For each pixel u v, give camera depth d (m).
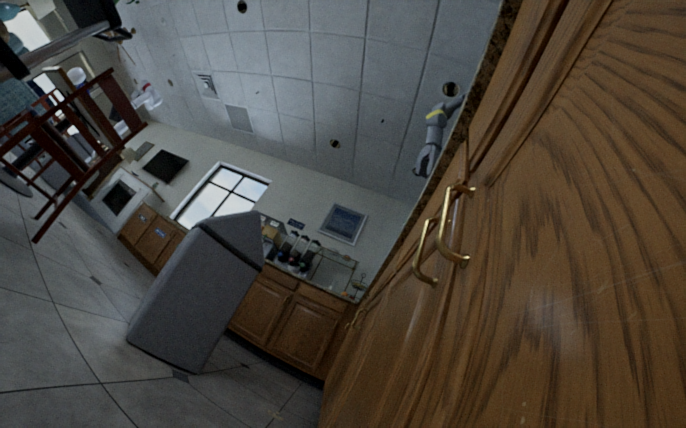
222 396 0.701
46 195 0.652
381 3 1.472
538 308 0.080
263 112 3.191
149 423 0.315
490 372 0.090
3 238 0.376
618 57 0.051
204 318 0.821
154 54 2.910
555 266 0.079
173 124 4.660
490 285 0.147
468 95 0.335
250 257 1.018
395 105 2.271
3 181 0.586
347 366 0.715
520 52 0.170
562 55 0.096
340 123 2.800
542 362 0.061
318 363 1.726
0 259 0.312
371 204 3.450
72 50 2.572
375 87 2.200
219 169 4.014
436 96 1.976
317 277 2.809
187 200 3.543
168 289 0.742
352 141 2.960
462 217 0.284
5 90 0.823
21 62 0.254
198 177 3.742
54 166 1.427
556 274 0.077
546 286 0.081
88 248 1.120
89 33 0.387
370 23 1.663
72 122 0.606
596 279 0.052
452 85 1.856
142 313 0.653
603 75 0.061
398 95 2.161
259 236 1.064
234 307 0.924
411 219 0.690
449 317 0.179
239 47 2.362
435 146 0.800
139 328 0.626
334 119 2.787
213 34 2.288
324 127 2.965
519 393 0.063
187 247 0.828
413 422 0.130
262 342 1.809
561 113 0.098
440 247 0.204
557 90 0.111
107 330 0.548
